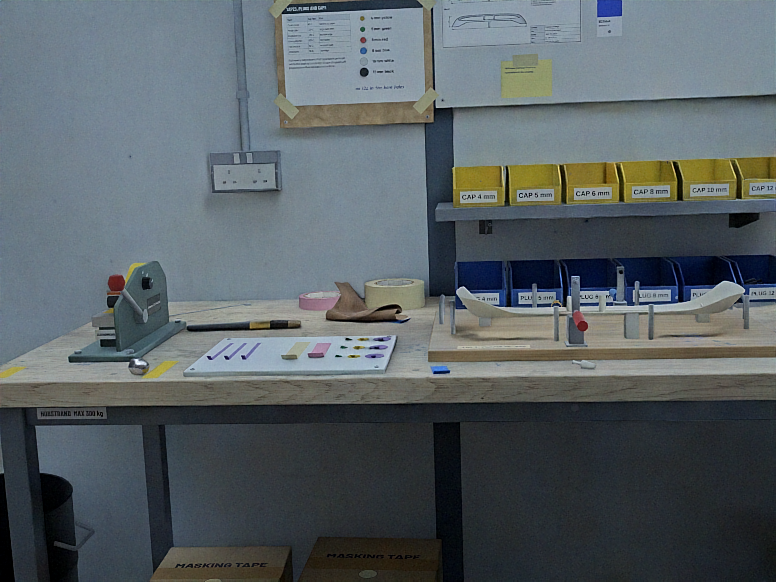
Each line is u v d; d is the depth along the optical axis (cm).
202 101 204.5
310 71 200.4
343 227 206.1
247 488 217.5
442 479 212.8
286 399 137.6
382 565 177.1
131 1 202.5
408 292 188.3
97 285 213.1
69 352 160.2
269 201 206.7
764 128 195.2
